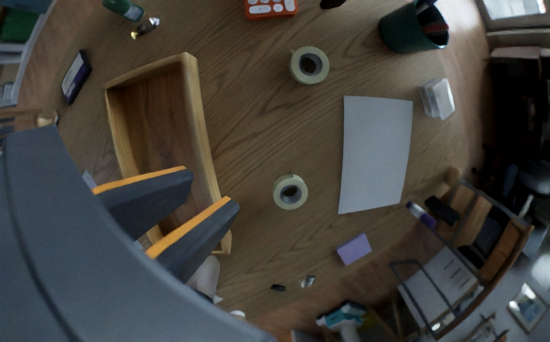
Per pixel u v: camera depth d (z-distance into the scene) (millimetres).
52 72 674
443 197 1225
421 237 1448
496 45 676
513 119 760
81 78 204
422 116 291
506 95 739
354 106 278
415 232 1406
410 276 1695
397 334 1462
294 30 236
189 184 93
